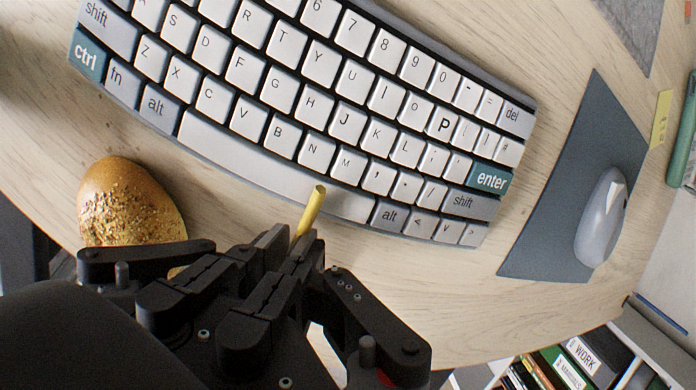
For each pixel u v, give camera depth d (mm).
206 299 56
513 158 166
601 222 203
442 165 150
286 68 131
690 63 331
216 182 131
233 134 120
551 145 205
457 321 185
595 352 467
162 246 74
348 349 63
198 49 112
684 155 294
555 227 211
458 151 161
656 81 274
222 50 115
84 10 92
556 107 204
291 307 69
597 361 443
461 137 153
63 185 96
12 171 80
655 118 278
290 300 65
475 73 163
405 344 52
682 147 301
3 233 96
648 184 291
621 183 211
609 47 228
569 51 207
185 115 110
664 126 294
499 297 198
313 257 107
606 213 204
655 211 319
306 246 111
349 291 77
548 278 216
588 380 427
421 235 147
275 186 123
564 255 221
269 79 122
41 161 91
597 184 228
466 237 157
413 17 164
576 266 233
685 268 483
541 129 200
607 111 227
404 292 168
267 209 140
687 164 287
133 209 93
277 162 123
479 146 157
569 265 227
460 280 183
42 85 94
